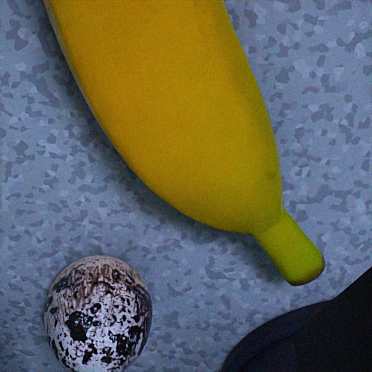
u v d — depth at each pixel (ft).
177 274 0.765
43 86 0.666
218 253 0.750
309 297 0.774
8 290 0.782
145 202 0.723
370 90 0.658
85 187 0.717
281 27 0.632
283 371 0.742
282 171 0.701
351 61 0.645
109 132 0.574
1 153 0.701
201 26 0.534
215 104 0.559
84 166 0.705
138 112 0.557
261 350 0.784
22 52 0.650
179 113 0.557
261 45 0.640
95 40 0.531
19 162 0.705
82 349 0.674
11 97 0.672
